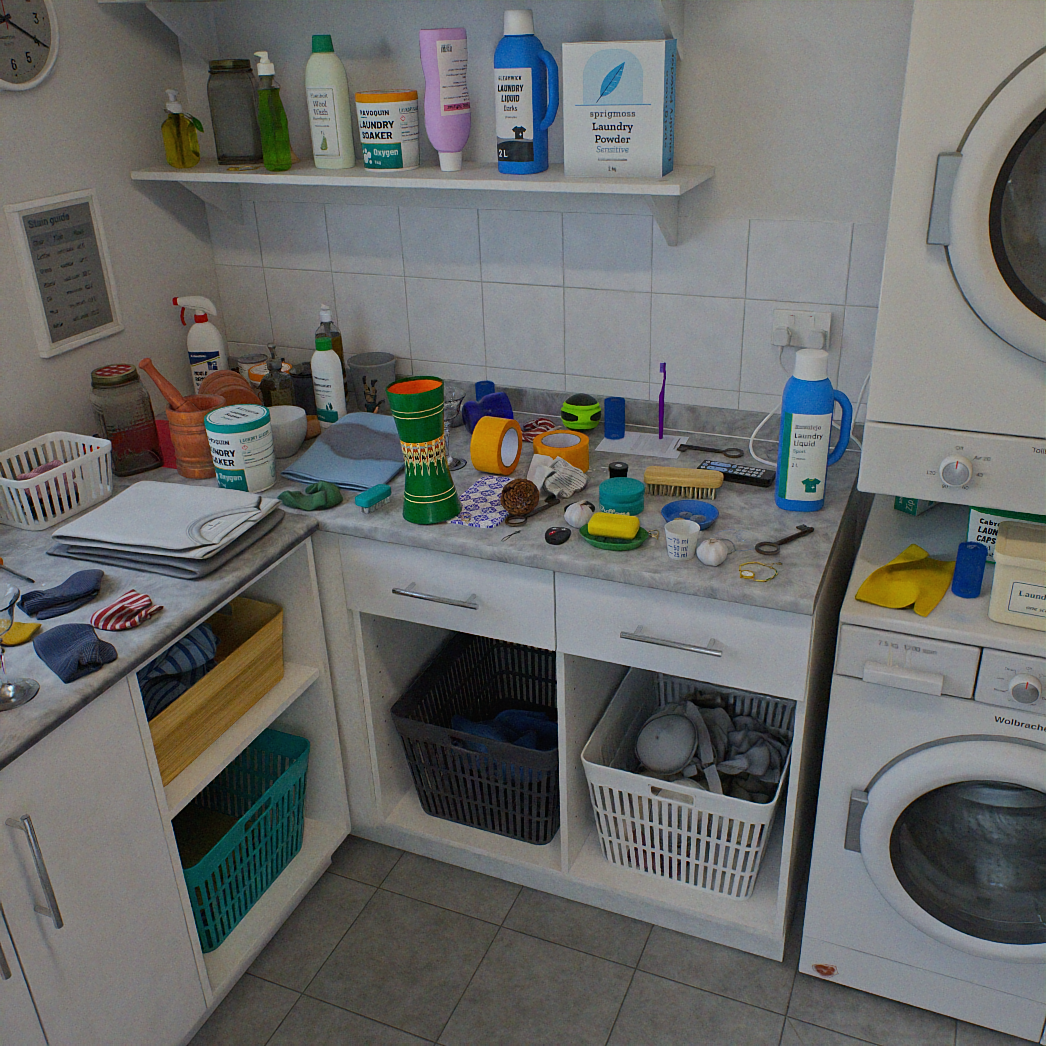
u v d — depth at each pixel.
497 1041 1.962
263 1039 1.983
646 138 1.908
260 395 2.432
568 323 2.316
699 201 2.094
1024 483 1.544
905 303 1.508
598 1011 2.013
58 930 1.528
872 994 2.027
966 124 1.383
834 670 1.749
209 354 2.479
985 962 1.871
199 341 2.467
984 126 1.342
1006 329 1.428
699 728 2.186
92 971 1.608
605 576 1.768
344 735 2.238
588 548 1.813
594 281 2.250
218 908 2.097
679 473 1.988
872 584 1.748
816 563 1.736
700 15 1.951
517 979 2.087
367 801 2.299
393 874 2.355
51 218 2.132
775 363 2.169
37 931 1.490
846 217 1.998
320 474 2.106
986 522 1.787
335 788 2.251
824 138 1.955
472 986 2.075
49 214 2.126
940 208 1.411
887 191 1.950
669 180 1.896
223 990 2.064
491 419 2.083
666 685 2.618
